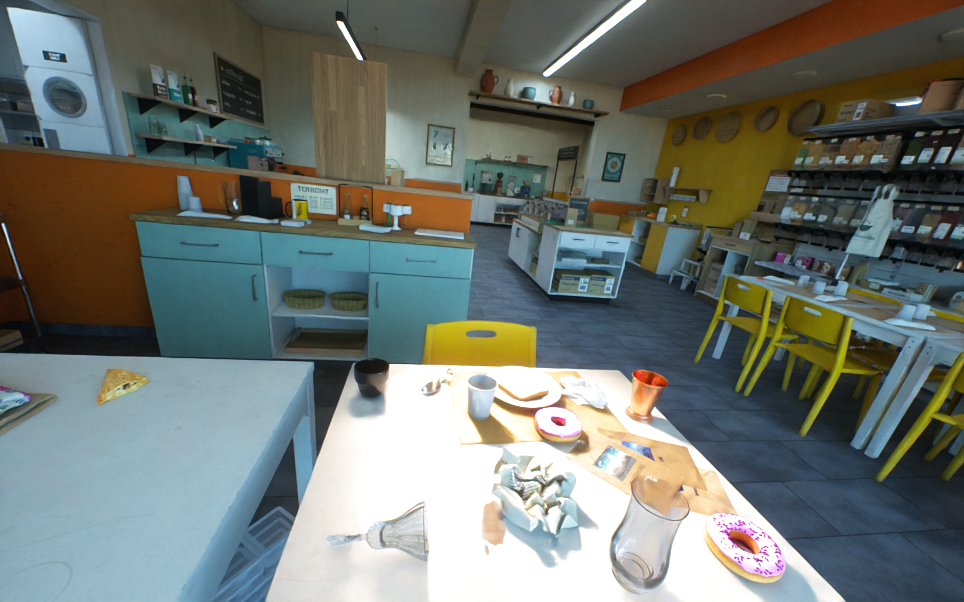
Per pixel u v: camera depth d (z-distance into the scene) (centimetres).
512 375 99.4
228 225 193.1
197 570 48.1
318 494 60.0
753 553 55.3
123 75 312.6
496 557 53.3
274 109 598.3
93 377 82.2
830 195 366.3
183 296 203.1
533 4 395.1
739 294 269.3
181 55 384.2
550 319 373.4
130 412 73.0
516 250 569.6
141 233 189.2
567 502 61.6
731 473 186.9
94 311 240.5
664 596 50.7
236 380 87.1
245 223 195.1
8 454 60.6
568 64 572.7
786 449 211.1
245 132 527.3
